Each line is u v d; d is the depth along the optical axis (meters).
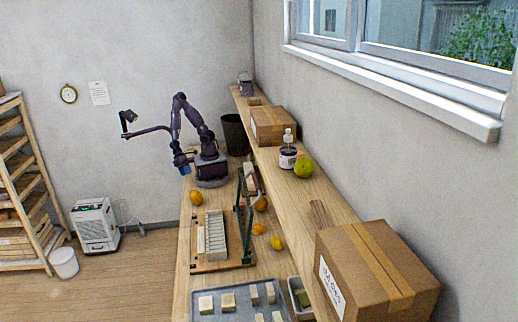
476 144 0.417
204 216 1.659
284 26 1.410
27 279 2.307
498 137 0.378
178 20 2.205
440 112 0.461
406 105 0.578
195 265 1.314
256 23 2.152
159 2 2.128
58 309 2.053
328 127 1.006
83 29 2.106
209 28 2.268
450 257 0.490
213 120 2.582
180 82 2.402
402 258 0.532
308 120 1.212
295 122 1.284
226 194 1.896
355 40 0.878
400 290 0.467
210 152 1.931
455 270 0.479
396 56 0.717
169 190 2.792
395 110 0.617
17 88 2.180
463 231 0.457
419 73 0.575
